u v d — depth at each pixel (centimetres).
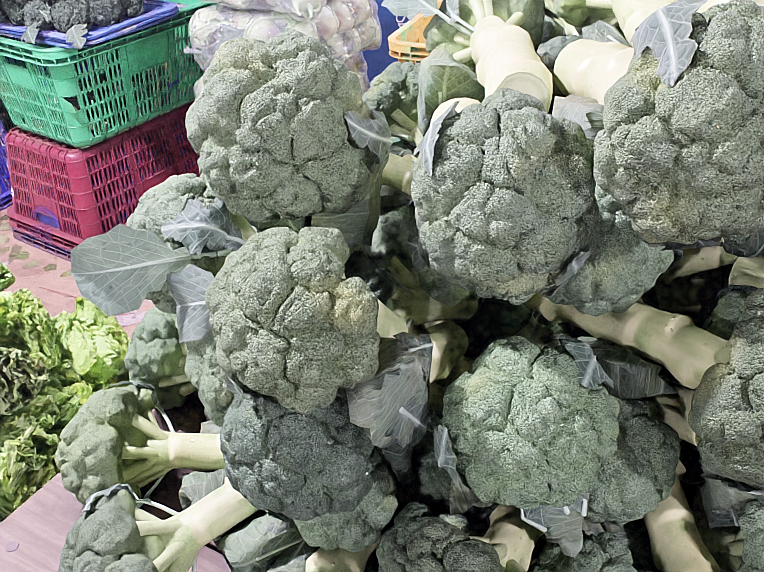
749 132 50.9
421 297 92.6
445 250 62.2
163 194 75.7
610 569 68.2
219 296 60.8
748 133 50.9
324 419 65.1
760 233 75.6
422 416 67.9
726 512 73.2
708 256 87.6
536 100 61.7
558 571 70.4
